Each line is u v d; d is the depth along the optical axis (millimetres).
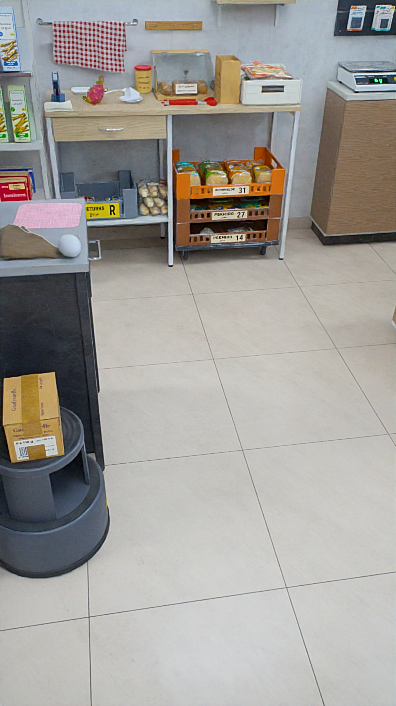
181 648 1745
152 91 3348
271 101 3143
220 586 1905
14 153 3163
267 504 2171
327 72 3517
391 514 2148
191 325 3092
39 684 1659
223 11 3247
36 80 2975
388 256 3759
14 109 2814
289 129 3667
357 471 2308
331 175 3592
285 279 3499
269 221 3532
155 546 2018
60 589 1886
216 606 1851
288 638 1776
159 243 3839
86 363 1981
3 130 2839
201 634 1779
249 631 1790
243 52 3378
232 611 1839
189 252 3748
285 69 3468
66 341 1934
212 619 1817
